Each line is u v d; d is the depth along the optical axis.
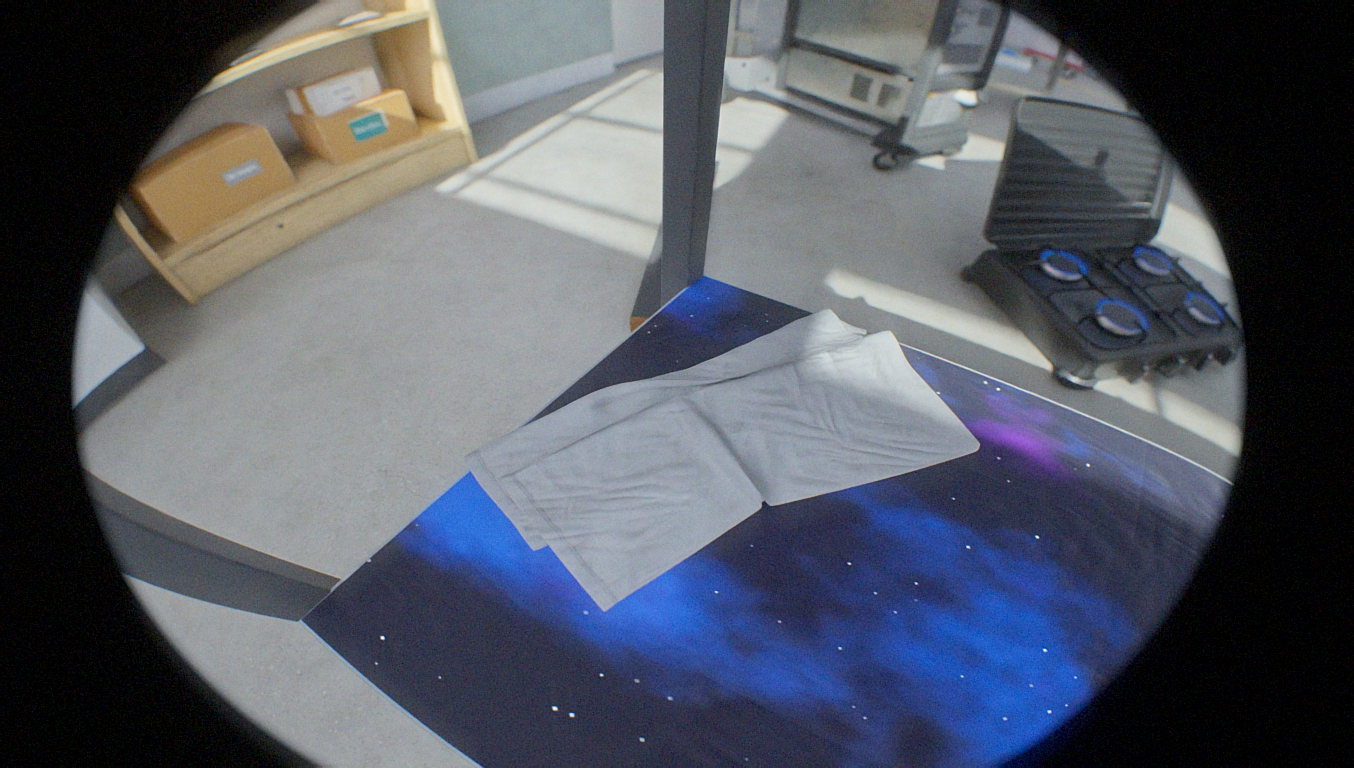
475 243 1.257
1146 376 0.954
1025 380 0.945
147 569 0.245
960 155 1.680
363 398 0.912
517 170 1.543
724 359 0.587
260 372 0.957
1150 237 1.168
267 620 0.632
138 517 0.239
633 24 2.232
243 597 0.327
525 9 1.692
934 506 0.474
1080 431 0.532
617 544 0.448
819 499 0.481
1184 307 0.934
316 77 1.184
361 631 0.391
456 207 1.386
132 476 0.781
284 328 1.046
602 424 0.538
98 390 0.856
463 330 1.037
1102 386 0.934
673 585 0.425
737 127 1.791
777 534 0.457
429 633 0.393
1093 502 0.471
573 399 0.565
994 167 1.624
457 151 1.528
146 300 1.134
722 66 0.456
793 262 1.200
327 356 0.987
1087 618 0.390
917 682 0.365
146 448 0.825
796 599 0.416
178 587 0.271
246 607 0.333
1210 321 0.936
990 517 0.464
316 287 1.144
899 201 1.420
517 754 0.332
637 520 0.461
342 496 0.774
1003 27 1.183
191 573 0.277
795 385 0.561
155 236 1.077
